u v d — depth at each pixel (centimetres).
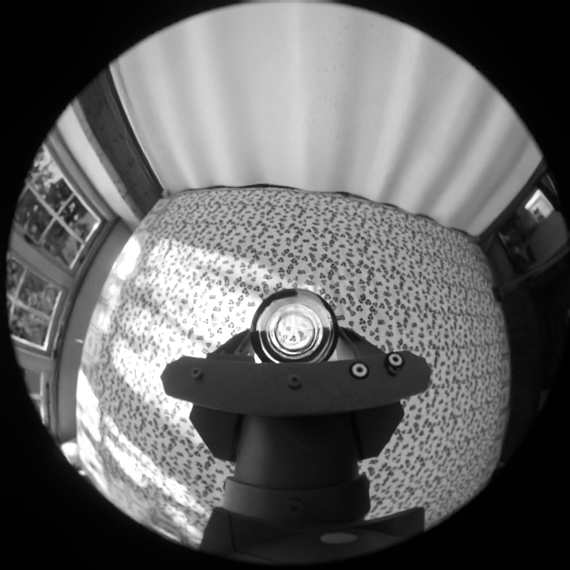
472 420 16.7
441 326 30.0
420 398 23.1
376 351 9.5
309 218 45.0
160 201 54.7
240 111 29.9
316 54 13.6
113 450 12.8
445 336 28.8
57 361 27.7
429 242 42.2
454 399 21.2
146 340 29.2
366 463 17.9
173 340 29.7
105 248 73.1
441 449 15.5
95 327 29.2
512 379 66.1
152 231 45.8
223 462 18.5
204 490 13.9
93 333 28.2
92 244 63.8
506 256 80.9
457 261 39.1
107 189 54.9
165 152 39.4
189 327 31.2
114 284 36.2
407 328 30.5
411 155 32.0
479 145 16.9
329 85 20.8
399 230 43.9
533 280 110.3
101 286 72.9
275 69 18.7
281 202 48.6
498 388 18.1
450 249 41.4
